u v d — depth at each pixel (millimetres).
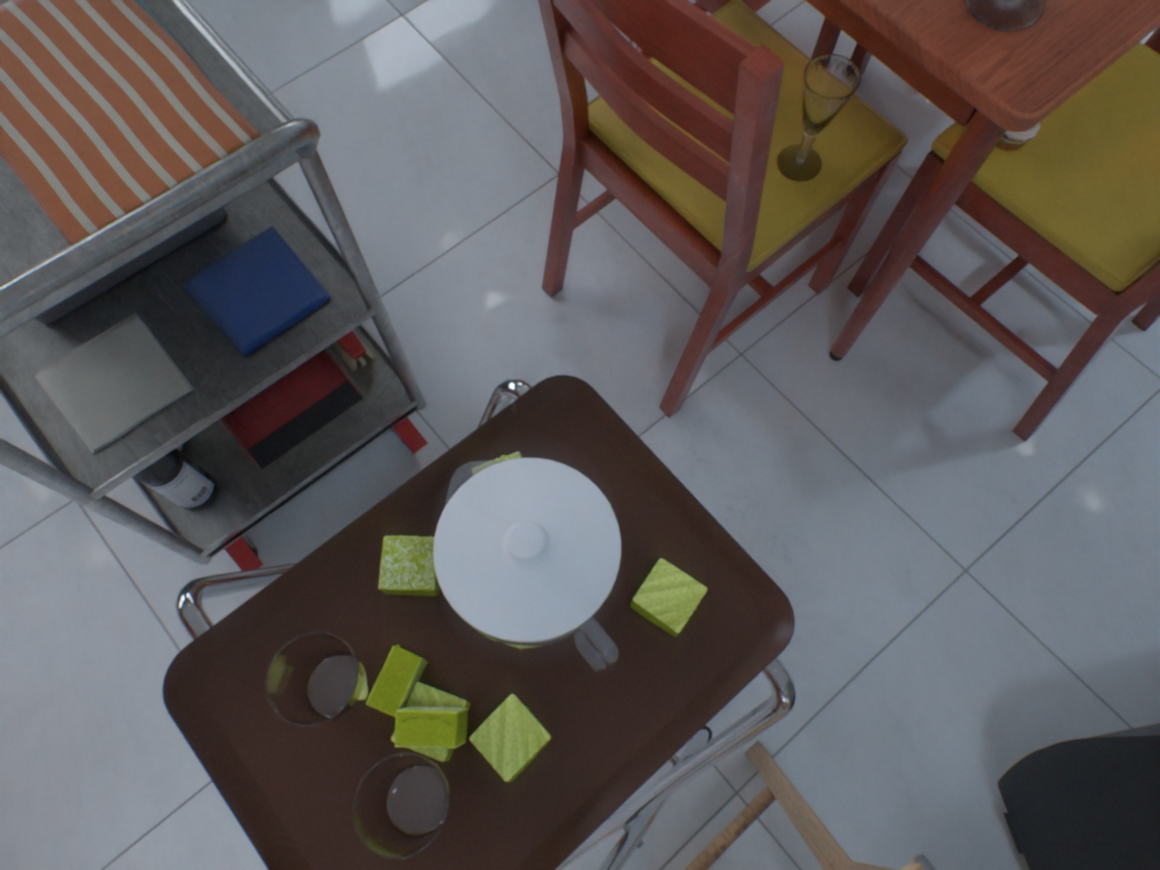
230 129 917
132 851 1408
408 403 1541
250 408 1529
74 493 1077
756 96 881
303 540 1596
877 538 1610
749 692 1505
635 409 1702
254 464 1495
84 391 1171
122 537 1596
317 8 2072
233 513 1462
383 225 1854
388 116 1961
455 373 1727
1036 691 1514
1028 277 1821
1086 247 1314
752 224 1159
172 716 723
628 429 825
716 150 1042
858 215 1546
